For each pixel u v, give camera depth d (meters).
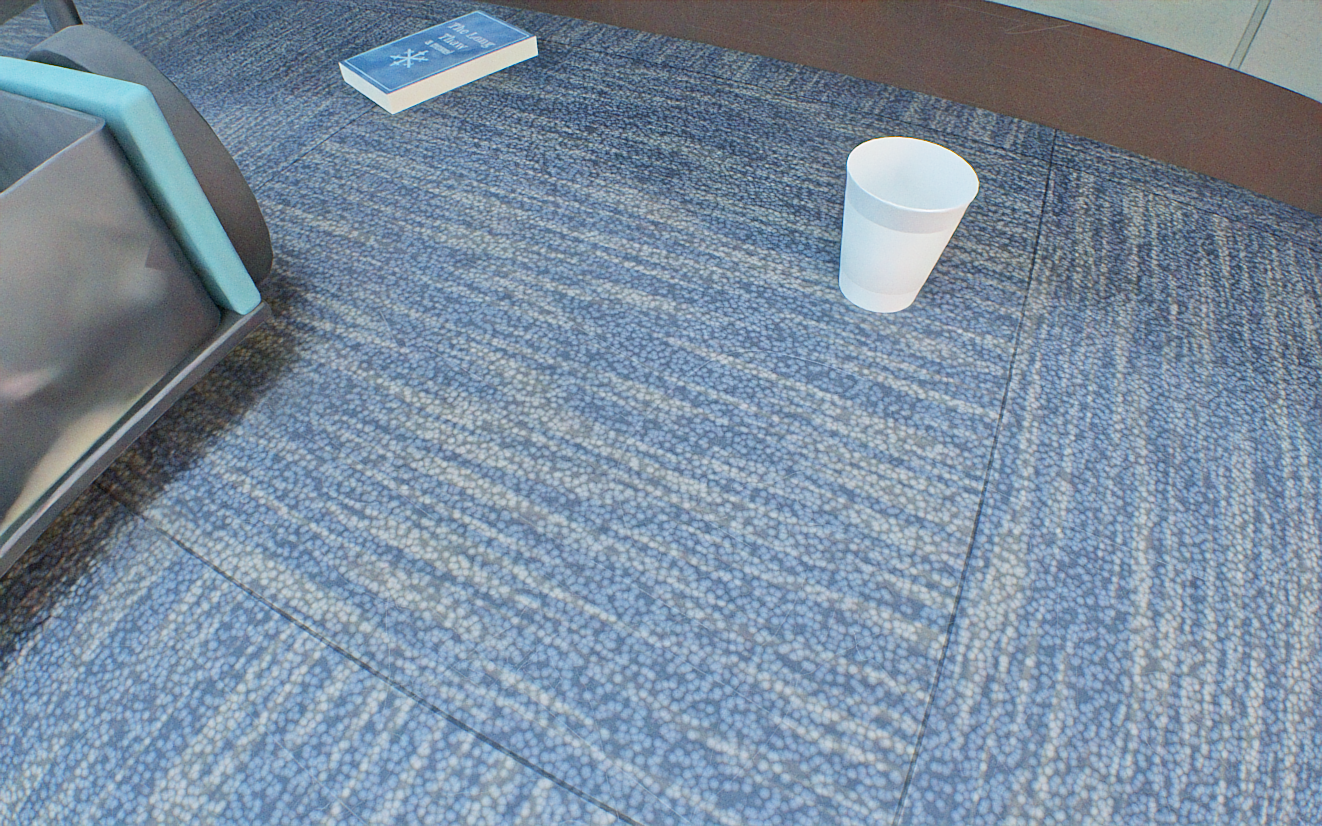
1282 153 0.539
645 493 0.379
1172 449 0.395
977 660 0.320
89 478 0.321
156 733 0.295
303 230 0.531
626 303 0.475
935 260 0.437
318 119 0.642
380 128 0.627
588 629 0.332
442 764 0.292
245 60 0.738
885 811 0.279
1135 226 0.534
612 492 0.380
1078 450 0.396
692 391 0.425
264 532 0.364
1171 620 0.328
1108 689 0.308
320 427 0.409
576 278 0.492
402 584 0.346
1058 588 0.342
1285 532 0.357
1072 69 0.584
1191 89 0.545
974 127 0.626
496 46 0.685
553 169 0.579
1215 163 0.576
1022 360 0.441
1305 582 0.337
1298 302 0.480
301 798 0.281
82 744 0.289
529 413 0.415
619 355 0.445
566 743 0.299
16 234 0.256
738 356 0.444
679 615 0.336
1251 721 0.293
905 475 0.386
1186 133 0.572
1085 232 0.527
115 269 0.305
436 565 0.353
